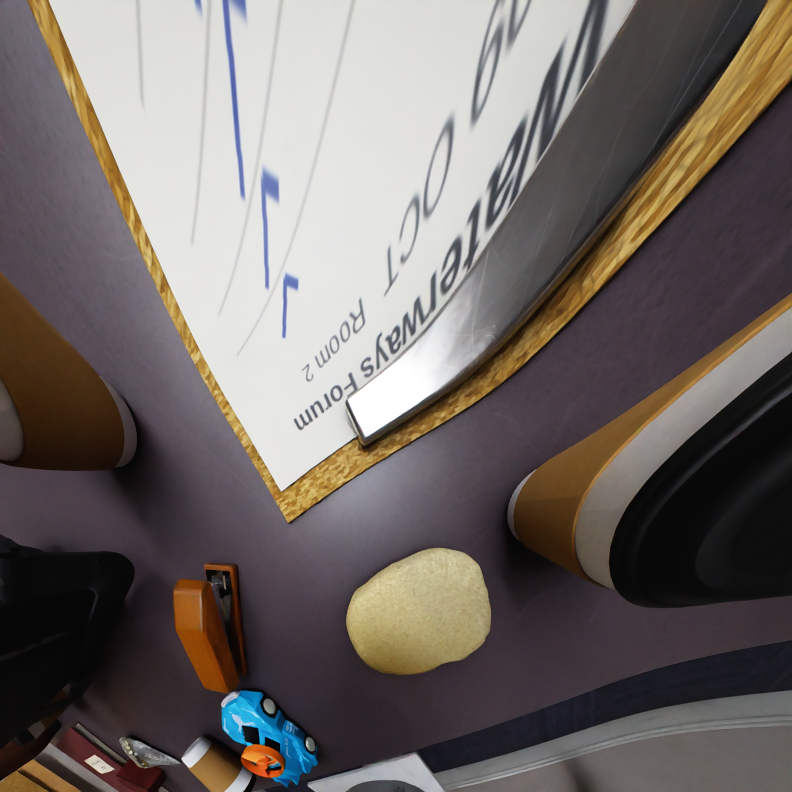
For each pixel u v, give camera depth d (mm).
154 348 103
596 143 65
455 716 228
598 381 87
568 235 69
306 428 114
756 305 81
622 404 89
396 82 70
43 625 149
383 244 77
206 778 303
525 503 97
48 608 155
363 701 239
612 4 66
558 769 1193
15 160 91
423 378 86
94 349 107
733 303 81
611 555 58
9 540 145
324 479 130
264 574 177
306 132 73
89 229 92
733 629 132
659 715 1004
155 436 127
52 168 89
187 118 77
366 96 71
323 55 70
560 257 70
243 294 87
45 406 83
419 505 131
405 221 75
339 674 224
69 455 98
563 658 168
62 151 87
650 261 77
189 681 270
